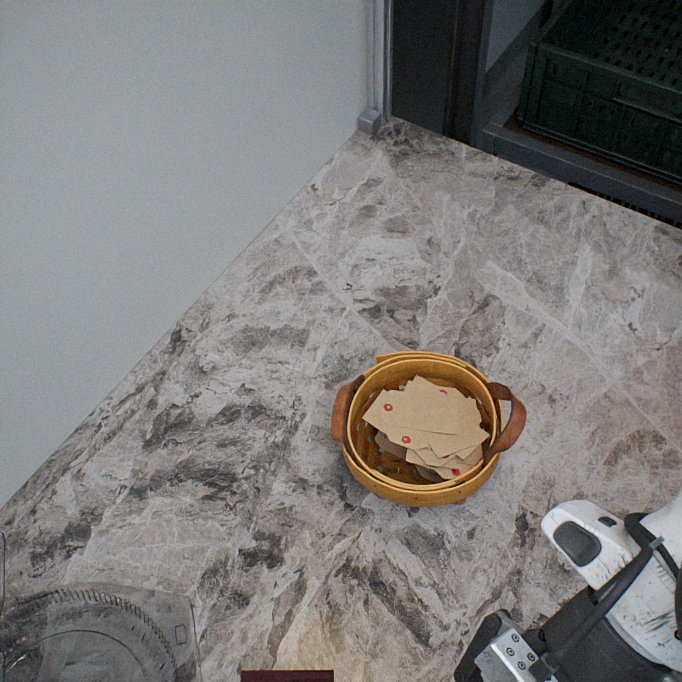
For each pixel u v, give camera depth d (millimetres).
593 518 598
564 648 524
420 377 1050
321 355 1196
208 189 1157
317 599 998
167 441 1122
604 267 1277
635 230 1319
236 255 1298
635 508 1055
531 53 1363
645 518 582
